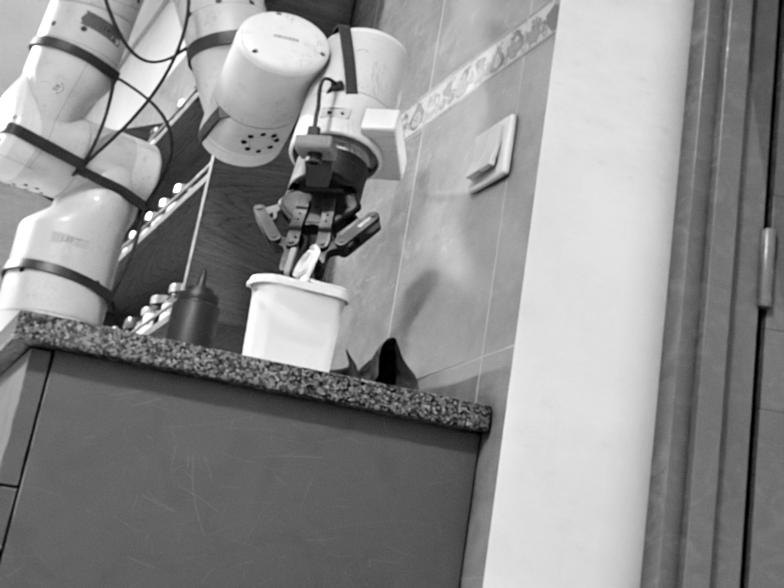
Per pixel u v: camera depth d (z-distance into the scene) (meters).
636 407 1.397
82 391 1.223
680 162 1.500
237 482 1.256
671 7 1.562
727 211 1.458
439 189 1.655
